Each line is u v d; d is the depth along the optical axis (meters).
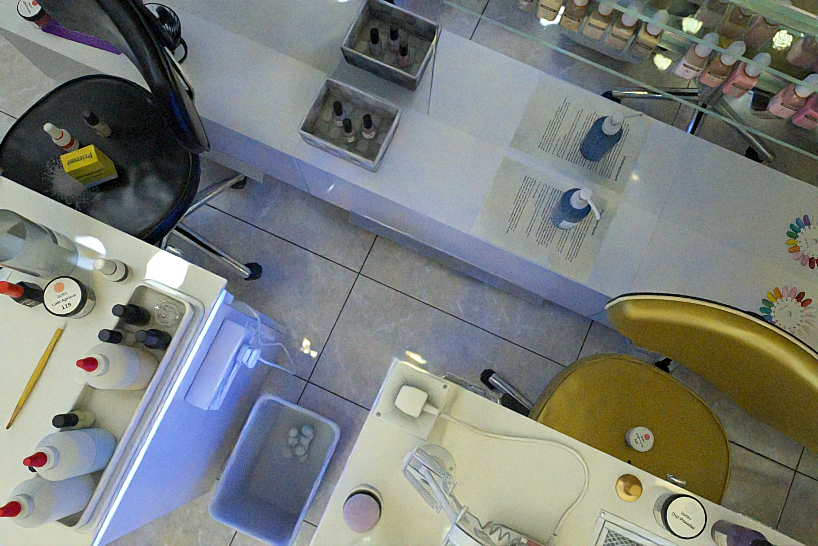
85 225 0.985
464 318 1.751
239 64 1.419
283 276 1.765
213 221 1.789
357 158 1.315
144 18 0.955
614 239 1.361
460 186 1.377
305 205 1.799
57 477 0.794
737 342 0.924
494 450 0.935
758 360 0.938
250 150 1.499
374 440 0.936
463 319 1.750
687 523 0.876
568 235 1.361
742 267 1.354
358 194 1.450
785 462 1.696
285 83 1.413
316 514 1.661
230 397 1.402
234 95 1.407
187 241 1.661
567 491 0.927
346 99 1.393
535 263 1.351
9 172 1.260
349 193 1.476
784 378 0.935
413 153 1.389
